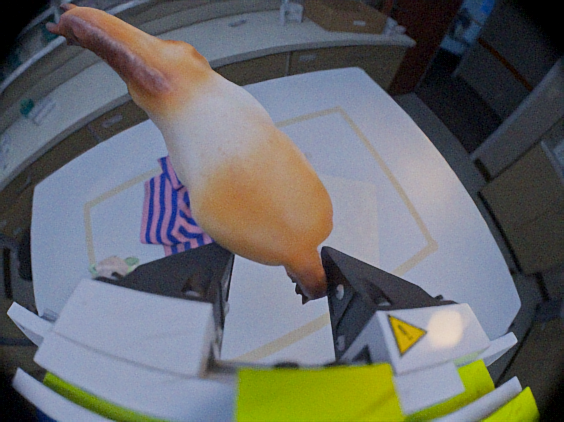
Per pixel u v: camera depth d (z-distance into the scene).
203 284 0.072
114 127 0.687
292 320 0.403
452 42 3.725
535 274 1.427
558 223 0.903
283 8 0.759
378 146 0.587
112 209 0.451
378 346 0.054
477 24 3.348
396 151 0.588
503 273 0.473
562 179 0.787
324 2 0.880
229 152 0.074
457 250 0.488
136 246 0.426
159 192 0.466
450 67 2.837
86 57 0.637
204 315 0.052
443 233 0.503
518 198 1.234
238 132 0.076
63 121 0.537
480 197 1.675
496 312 0.427
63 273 0.375
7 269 0.973
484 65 2.062
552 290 1.210
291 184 0.078
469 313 0.060
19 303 0.738
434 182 0.562
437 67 2.695
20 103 0.469
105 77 0.635
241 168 0.073
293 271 0.093
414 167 0.573
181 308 0.052
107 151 0.512
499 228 1.560
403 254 0.472
